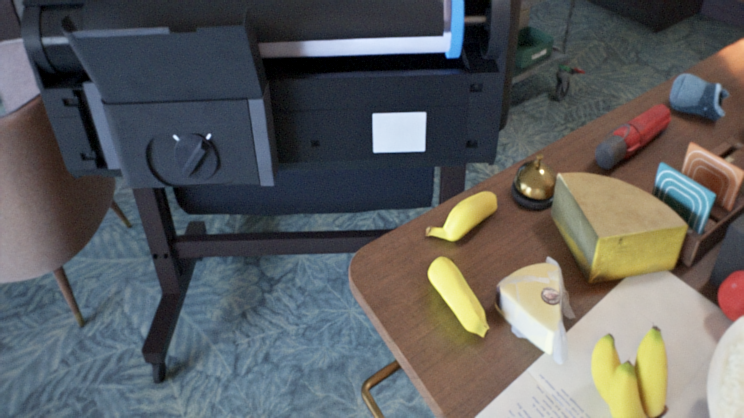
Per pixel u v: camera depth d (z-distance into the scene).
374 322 0.797
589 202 0.838
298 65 1.405
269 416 1.736
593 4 4.222
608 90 3.215
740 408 0.602
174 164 1.328
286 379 1.835
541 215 0.941
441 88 1.299
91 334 1.999
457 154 1.392
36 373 1.880
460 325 0.773
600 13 4.085
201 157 1.291
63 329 2.020
